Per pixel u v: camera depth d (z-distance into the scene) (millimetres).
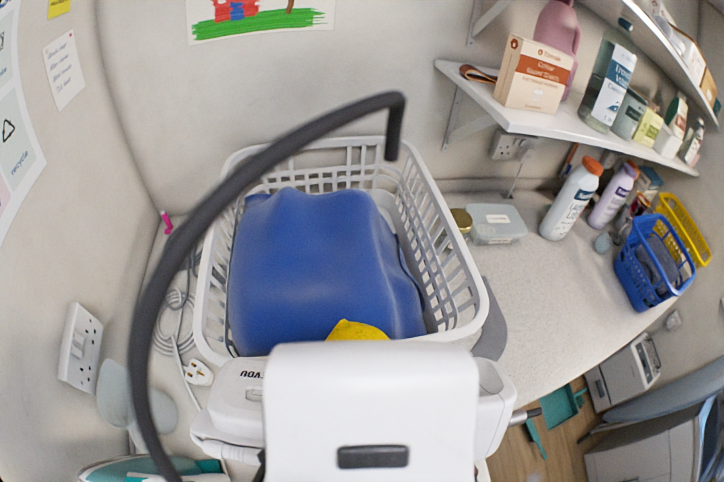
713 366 388
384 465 66
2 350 89
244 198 638
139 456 255
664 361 839
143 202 619
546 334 577
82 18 198
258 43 455
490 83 474
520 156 751
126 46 343
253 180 51
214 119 558
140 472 191
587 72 574
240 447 116
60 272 280
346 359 76
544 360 535
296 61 506
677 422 430
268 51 474
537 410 144
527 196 898
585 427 1087
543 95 389
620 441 780
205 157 626
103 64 342
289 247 489
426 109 651
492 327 585
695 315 665
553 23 362
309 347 82
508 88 374
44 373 177
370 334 245
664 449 416
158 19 334
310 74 536
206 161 635
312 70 530
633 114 393
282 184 699
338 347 82
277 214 510
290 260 477
